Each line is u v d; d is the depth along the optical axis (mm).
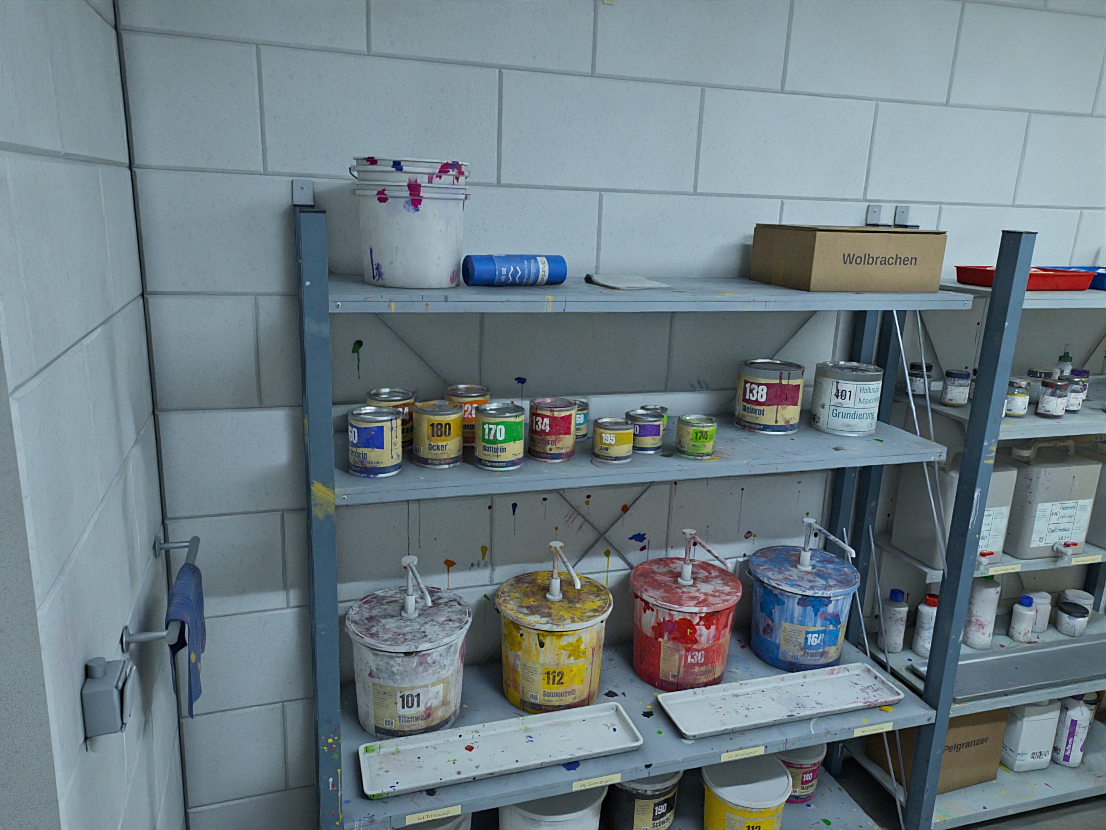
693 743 1867
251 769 2039
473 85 1797
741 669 2172
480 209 1868
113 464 1339
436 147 1805
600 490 2150
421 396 1935
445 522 2035
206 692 1953
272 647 1976
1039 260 2413
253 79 1664
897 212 2214
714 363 2161
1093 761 2578
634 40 1883
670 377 2131
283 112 1695
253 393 1814
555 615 1903
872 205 2184
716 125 1997
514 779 1729
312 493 1407
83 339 1201
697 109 1971
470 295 1505
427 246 1557
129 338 1528
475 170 1844
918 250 1861
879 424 2140
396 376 1904
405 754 1786
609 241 1985
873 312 2212
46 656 955
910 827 2144
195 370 1766
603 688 2060
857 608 2463
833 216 2162
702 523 2278
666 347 2106
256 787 2055
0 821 981
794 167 2091
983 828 2428
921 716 2021
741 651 2259
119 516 1368
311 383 1360
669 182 1995
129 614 1435
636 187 1972
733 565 2347
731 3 1933
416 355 1907
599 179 1938
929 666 2172
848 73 2072
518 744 1832
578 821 1931
